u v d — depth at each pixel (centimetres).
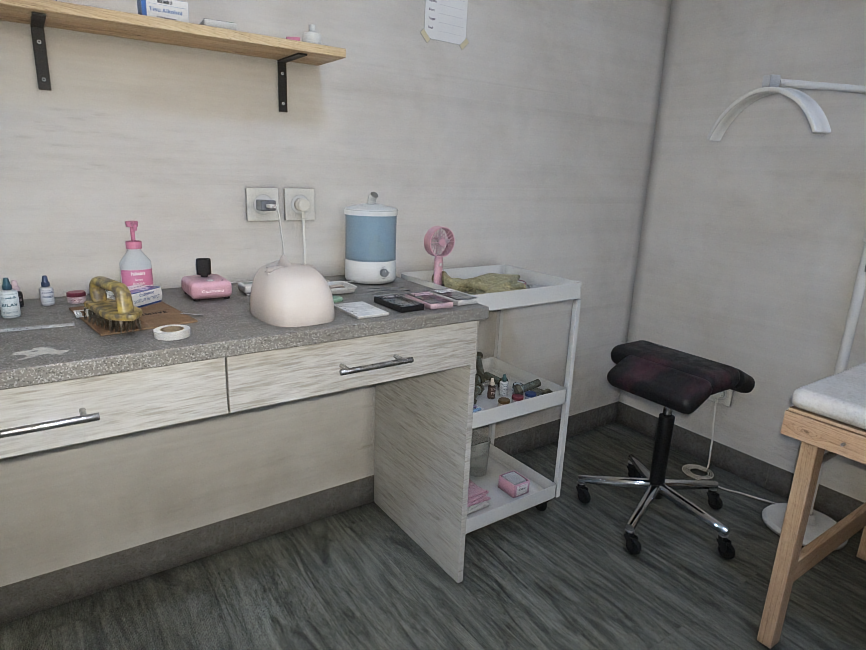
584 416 249.1
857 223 178.1
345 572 158.8
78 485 139.2
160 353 94.8
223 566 159.2
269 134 145.4
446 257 186.3
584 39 198.0
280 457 169.0
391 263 154.6
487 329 204.2
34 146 119.0
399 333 123.4
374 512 186.9
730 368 167.8
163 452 149.1
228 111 138.6
